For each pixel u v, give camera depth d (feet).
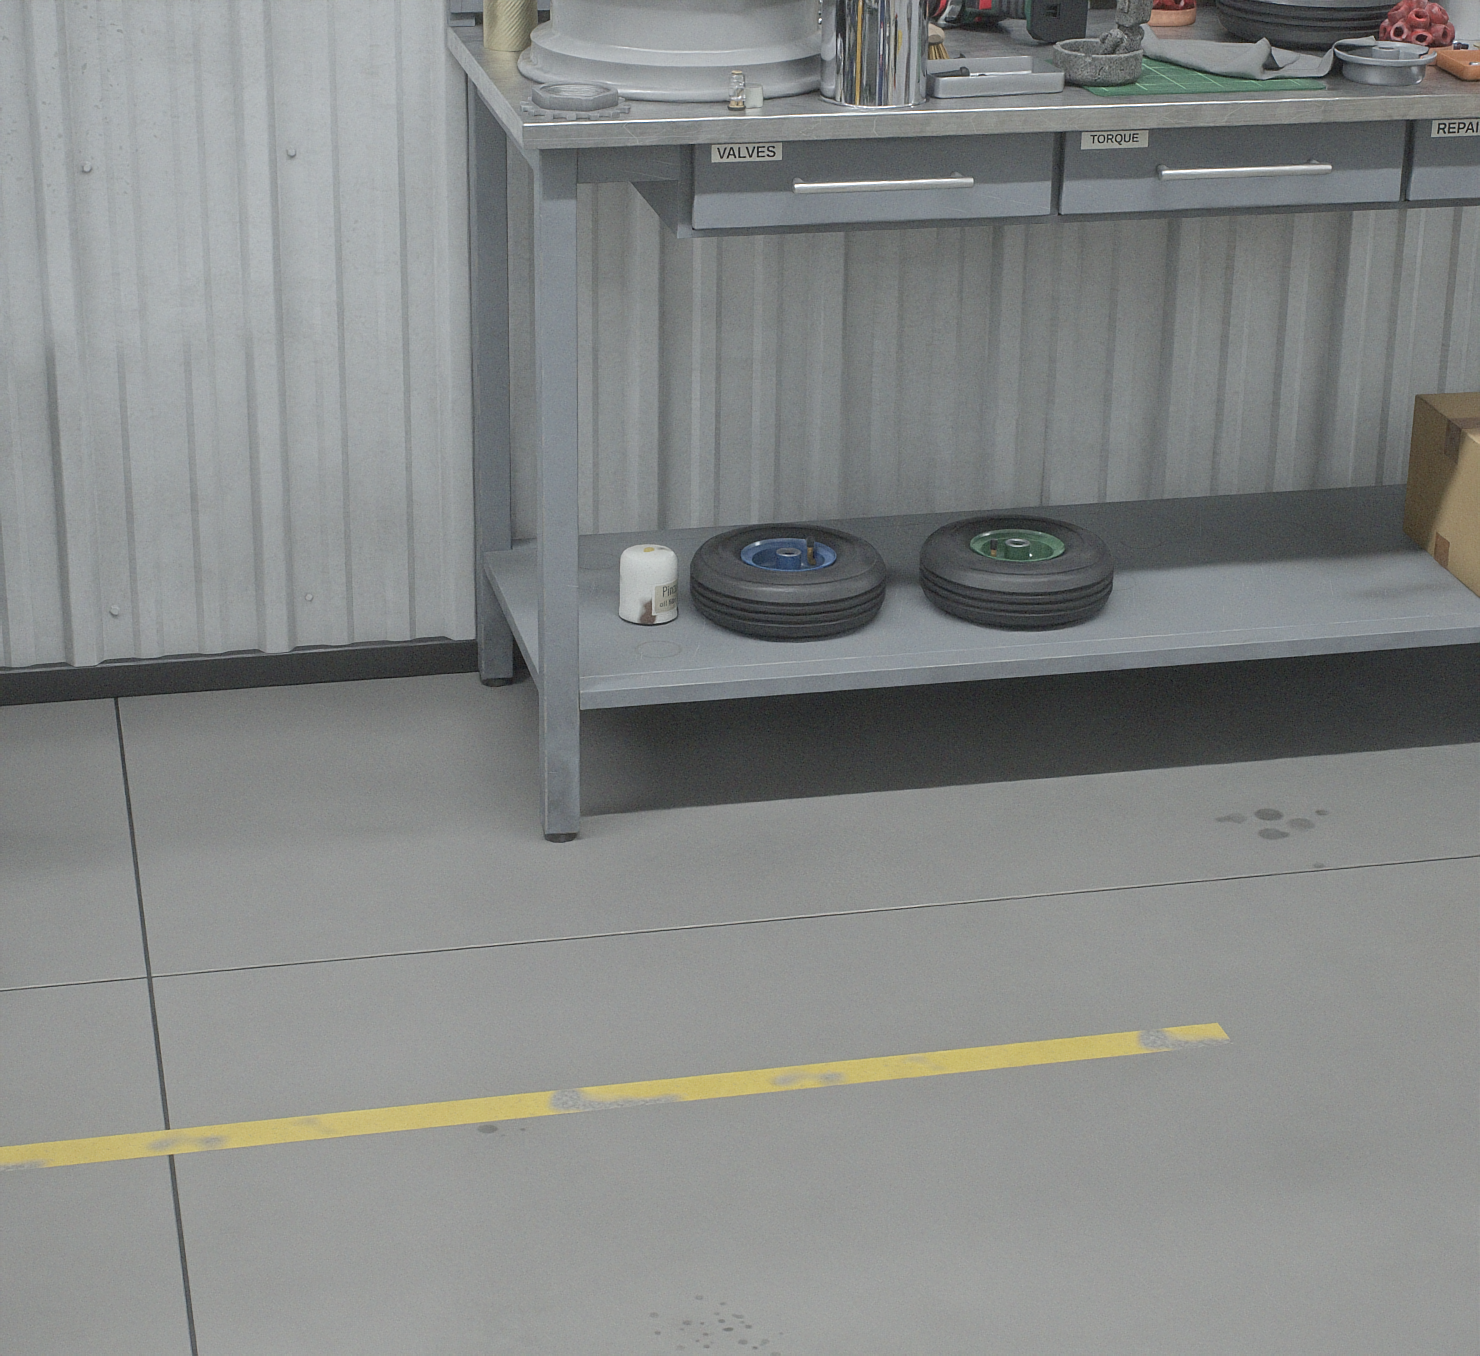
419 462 14.441
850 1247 10.251
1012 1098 11.174
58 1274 10.016
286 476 14.289
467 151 13.924
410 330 14.213
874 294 14.677
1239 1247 10.296
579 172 12.104
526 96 12.309
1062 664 13.325
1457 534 14.250
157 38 13.498
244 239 13.857
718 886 12.721
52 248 13.639
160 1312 9.829
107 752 13.851
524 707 14.417
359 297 14.104
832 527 14.777
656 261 14.301
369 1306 9.882
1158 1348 9.751
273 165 13.774
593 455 14.609
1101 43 12.899
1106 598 13.714
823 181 12.220
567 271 12.210
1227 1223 10.431
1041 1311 9.928
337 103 13.777
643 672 13.051
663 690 12.931
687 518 14.849
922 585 13.809
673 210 12.375
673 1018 11.677
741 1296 9.974
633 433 14.593
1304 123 12.720
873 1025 11.656
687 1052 11.439
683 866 12.888
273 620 14.472
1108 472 15.259
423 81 13.832
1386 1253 10.280
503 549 14.398
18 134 13.502
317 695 14.503
